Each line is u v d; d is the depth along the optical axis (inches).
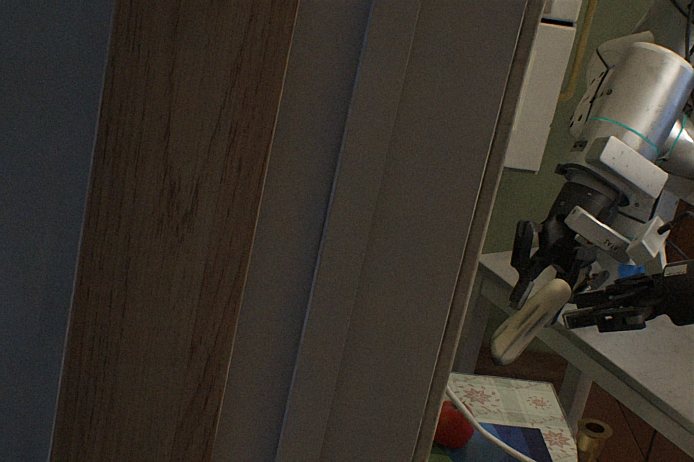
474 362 110.55
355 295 45.28
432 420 47.62
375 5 41.22
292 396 45.91
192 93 40.38
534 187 150.82
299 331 45.57
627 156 82.07
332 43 42.03
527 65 43.18
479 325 109.13
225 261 42.42
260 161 41.30
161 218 41.75
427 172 43.90
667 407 95.34
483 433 64.83
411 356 46.33
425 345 46.22
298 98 42.57
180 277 42.51
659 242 78.61
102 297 42.58
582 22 144.32
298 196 43.78
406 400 46.94
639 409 97.24
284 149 43.15
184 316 43.01
